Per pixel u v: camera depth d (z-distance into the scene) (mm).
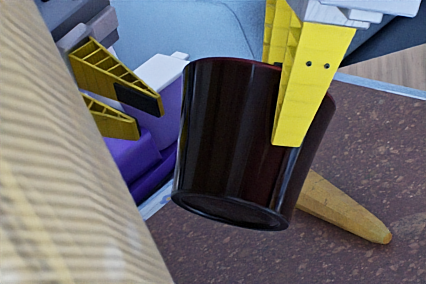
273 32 460
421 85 1168
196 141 470
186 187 467
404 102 843
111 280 167
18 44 157
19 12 160
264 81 463
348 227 711
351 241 715
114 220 174
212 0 2035
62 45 561
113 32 612
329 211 724
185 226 819
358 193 760
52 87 164
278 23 459
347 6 378
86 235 163
